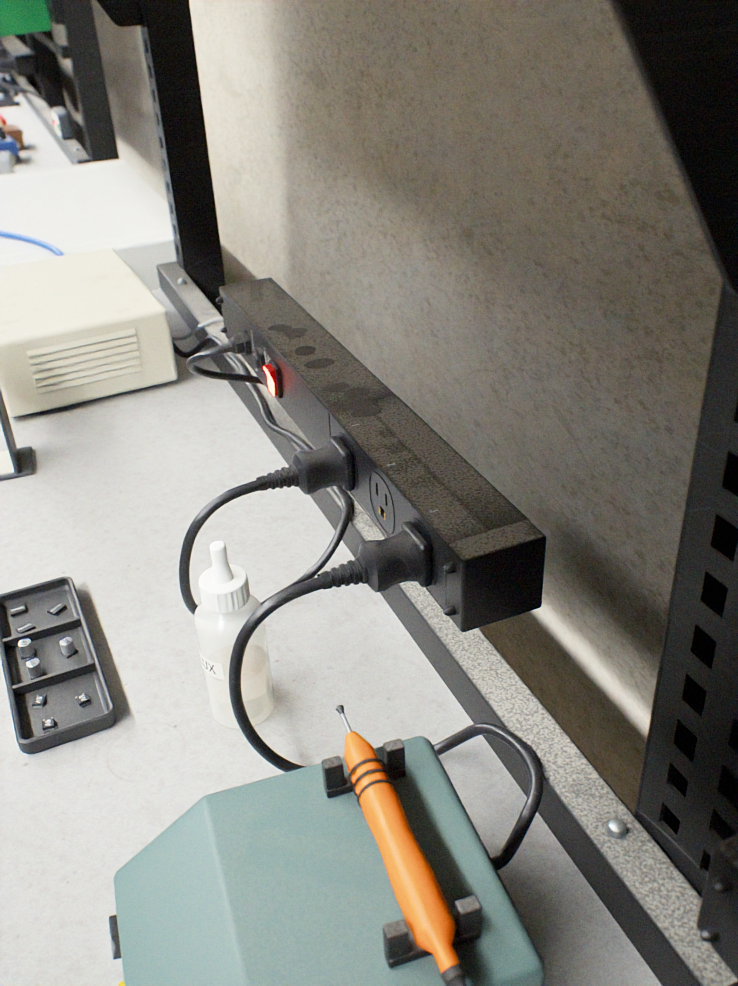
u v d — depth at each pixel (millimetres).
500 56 634
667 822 448
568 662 758
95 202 1406
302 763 512
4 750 530
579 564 703
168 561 679
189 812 402
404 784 403
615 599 668
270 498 746
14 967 419
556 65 579
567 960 410
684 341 531
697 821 389
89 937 430
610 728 721
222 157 1383
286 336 673
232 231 1436
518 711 494
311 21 932
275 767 511
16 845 475
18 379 858
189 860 384
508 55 625
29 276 990
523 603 464
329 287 1079
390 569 462
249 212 1319
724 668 347
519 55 613
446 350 828
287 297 742
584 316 617
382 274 922
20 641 589
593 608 700
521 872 448
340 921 349
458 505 474
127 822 484
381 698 552
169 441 835
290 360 637
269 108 1122
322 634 603
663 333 547
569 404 661
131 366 900
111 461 809
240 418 867
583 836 432
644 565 623
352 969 333
